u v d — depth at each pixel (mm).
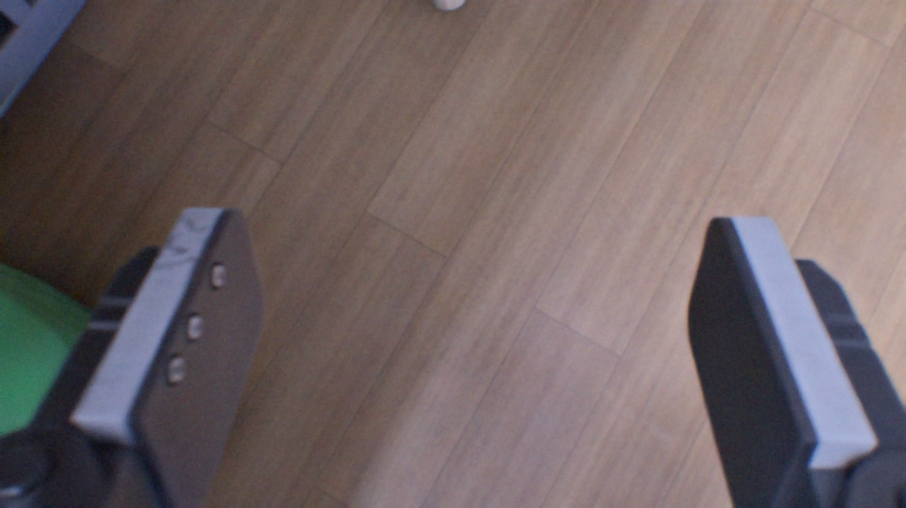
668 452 518
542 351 530
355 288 538
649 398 524
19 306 298
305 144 558
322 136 559
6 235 545
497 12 578
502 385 526
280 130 560
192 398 86
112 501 71
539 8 578
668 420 522
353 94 565
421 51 572
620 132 560
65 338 305
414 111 563
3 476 65
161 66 569
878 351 531
